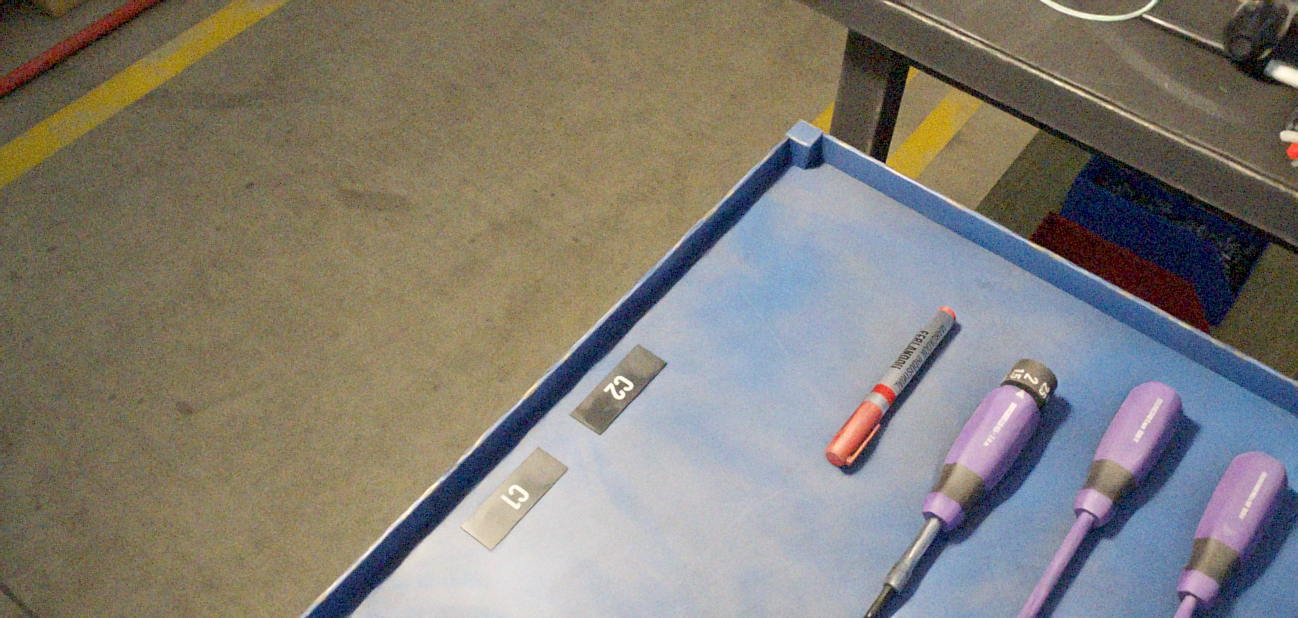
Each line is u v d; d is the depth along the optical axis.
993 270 0.809
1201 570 0.654
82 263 1.785
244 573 1.489
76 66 2.048
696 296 0.789
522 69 2.070
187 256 1.798
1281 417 0.742
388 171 1.915
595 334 0.744
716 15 2.171
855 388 0.748
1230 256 1.562
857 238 0.824
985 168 1.950
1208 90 0.888
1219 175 0.856
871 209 0.841
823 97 2.045
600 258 1.814
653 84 2.055
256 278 1.775
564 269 1.800
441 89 2.034
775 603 0.659
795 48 2.121
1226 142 0.854
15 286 1.755
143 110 1.986
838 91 1.117
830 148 0.854
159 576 1.484
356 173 1.910
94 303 1.740
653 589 0.663
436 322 1.733
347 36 2.112
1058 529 0.691
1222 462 0.721
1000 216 1.619
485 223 1.852
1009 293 0.797
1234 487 0.679
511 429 0.713
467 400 1.653
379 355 1.695
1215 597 0.651
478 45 2.106
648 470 0.709
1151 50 0.914
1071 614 0.659
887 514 0.694
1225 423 0.738
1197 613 0.662
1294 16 0.939
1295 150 0.825
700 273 0.801
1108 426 0.735
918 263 0.811
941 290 0.797
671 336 0.769
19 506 1.538
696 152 1.957
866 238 0.824
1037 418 0.711
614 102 2.025
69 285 1.759
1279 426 0.738
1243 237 1.572
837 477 0.709
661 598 0.659
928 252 0.818
